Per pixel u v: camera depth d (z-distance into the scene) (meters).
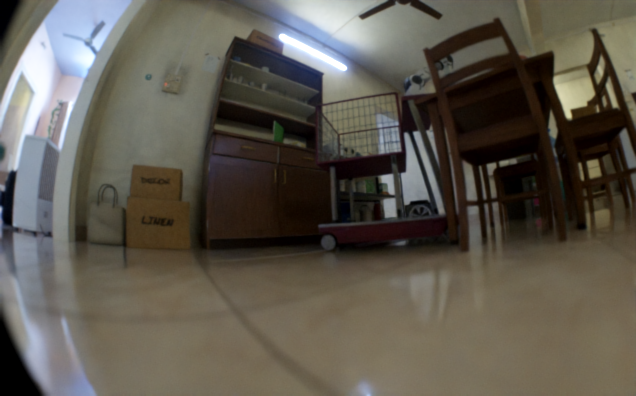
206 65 1.618
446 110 0.855
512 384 0.094
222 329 0.215
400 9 2.392
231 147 1.384
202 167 1.536
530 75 0.746
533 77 0.737
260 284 0.474
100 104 0.754
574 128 0.669
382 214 2.938
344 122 2.972
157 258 0.643
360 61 3.471
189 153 1.460
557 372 0.082
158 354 0.113
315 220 1.823
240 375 0.129
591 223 0.612
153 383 0.070
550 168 0.574
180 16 1.350
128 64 0.993
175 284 0.368
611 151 0.709
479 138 0.776
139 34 1.028
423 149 4.122
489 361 0.134
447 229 1.079
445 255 0.723
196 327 0.202
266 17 2.212
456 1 2.179
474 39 0.729
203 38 1.582
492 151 1.020
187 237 1.119
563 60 2.311
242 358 0.159
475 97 0.937
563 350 0.103
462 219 0.764
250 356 0.166
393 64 3.597
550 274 0.294
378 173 1.634
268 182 1.567
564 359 0.091
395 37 2.936
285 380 0.135
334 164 1.275
